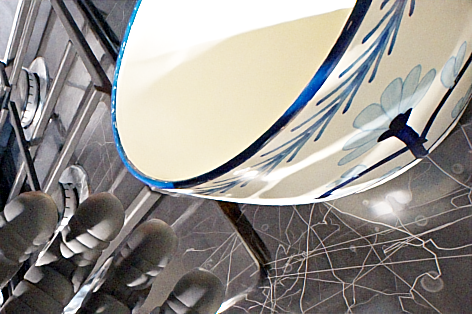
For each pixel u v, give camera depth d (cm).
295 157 8.9
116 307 9.7
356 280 14.9
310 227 16.6
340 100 7.6
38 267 9.2
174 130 15.2
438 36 7.7
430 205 12.9
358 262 14.9
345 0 12.7
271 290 18.3
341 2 12.8
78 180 35.3
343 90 7.5
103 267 10.4
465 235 12.1
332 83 7.2
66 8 35.2
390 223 13.9
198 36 14.0
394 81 7.8
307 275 16.7
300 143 8.4
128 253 9.6
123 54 13.4
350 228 15.2
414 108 8.8
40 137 41.0
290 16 13.6
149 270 9.4
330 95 7.4
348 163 9.7
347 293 15.2
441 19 7.5
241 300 19.8
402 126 9.1
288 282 17.5
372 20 6.7
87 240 8.7
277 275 18.0
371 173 10.7
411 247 13.4
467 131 12.1
